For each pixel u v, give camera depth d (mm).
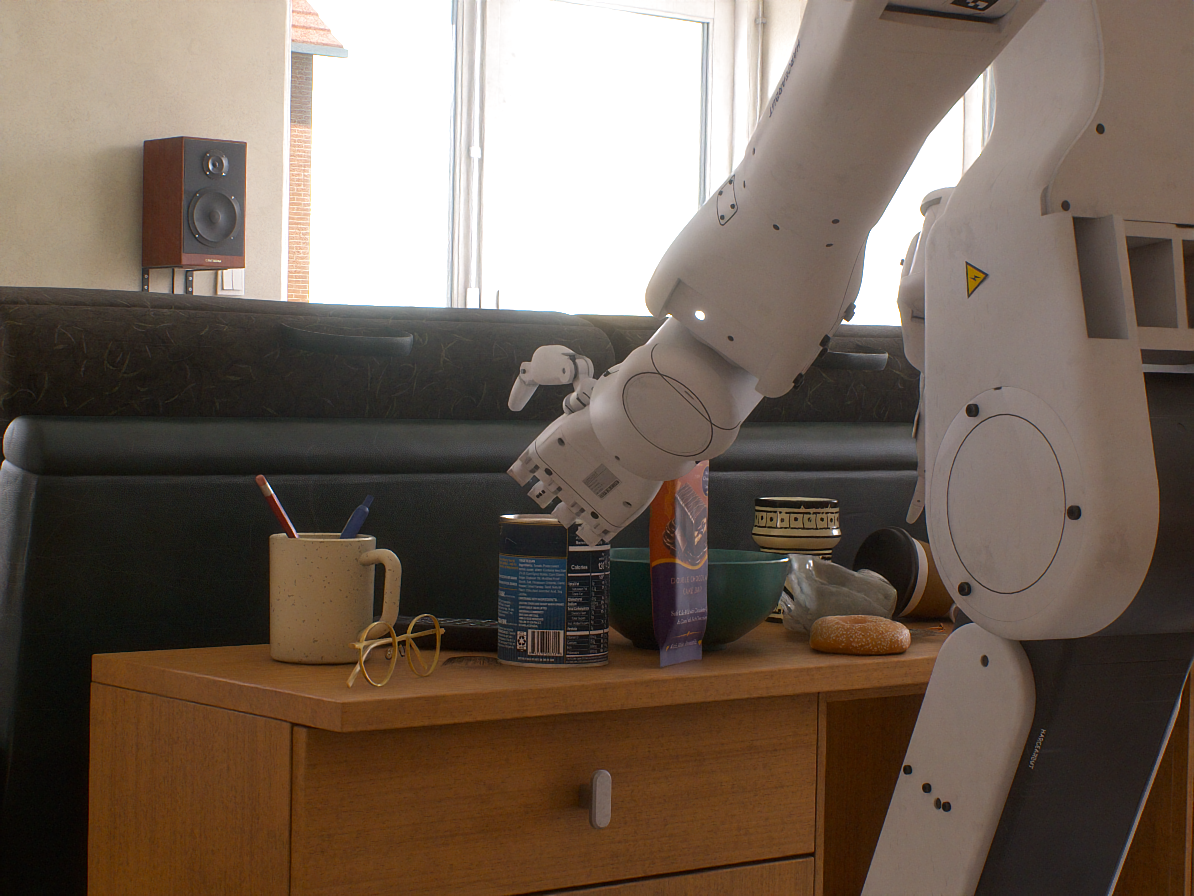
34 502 2017
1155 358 1510
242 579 2153
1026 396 1445
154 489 2079
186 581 2118
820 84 1239
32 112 6322
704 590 2021
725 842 2023
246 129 6719
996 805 1524
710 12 8062
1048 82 1500
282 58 6784
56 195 6371
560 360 1589
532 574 1959
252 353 2203
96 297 2157
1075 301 1415
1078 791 1542
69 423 2040
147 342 2135
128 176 6499
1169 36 1495
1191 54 1503
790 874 2071
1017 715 1501
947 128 7731
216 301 2242
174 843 1897
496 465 2300
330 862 1781
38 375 2077
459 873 1854
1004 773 1515
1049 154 1451
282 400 2234
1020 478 1449
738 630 2097
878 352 2677
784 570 2109
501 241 7558
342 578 1944
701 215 1380
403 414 2323
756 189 1321
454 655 2035
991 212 1471
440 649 2079
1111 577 1413
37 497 2016
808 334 1382
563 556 1956
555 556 1955
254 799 1813
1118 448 1408
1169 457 1428
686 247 1385
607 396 1512
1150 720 1545
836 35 1209
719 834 2019
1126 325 1429
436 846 1840
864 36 1195
